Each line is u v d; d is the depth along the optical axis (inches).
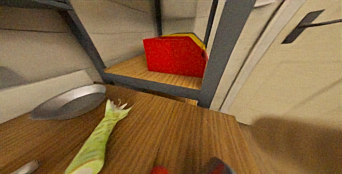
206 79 7.29
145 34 23.04
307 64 25.52
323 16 21.22
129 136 6.22
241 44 26.64
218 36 5.47
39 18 8.98
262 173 29.68
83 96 9.72
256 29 24.22
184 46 8.80
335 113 29.66
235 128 6.54
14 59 8.31
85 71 11.50
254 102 34.98
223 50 5.77
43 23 9.14
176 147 5.56
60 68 10.23
